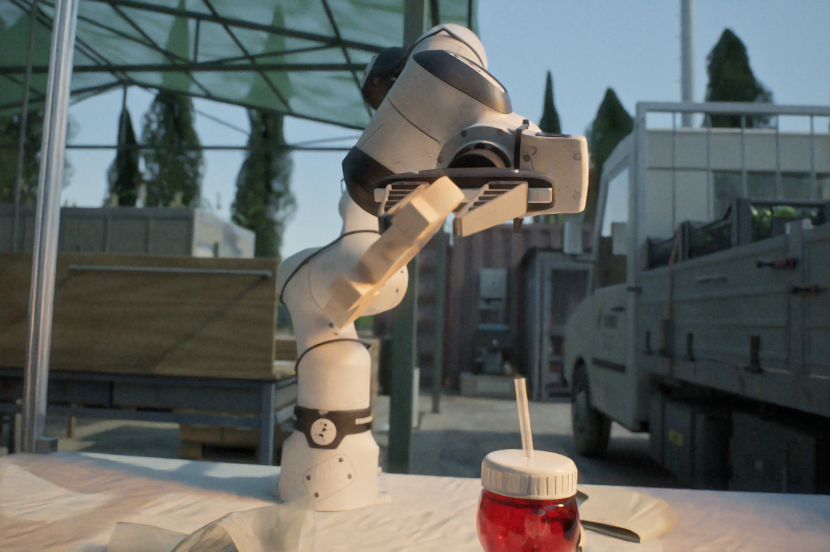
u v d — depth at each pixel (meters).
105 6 5.152
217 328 2.245
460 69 0.575
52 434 4.767
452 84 0.571
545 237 9.128
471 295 9.109
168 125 15.739
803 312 1.668
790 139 3.389
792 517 0.894
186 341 2.250
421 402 7.542
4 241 8.290
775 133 3.397
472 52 0.784
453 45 0.776
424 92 0.577
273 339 2.228
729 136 3.414
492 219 0.390
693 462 2.487
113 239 8.180
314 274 0.910
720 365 2.193
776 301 1.813
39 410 1.144
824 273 1.572
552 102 15.646
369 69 0.959
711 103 3.305
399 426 2.163
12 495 0.868
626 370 3.533
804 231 1.670
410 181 0.470
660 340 2.744
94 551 0.683
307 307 0.936
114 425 5.272
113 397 2.362
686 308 2.540
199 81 6.778
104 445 4.482
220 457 4.188
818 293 1.597
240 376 2.225
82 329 2.281
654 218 3.412
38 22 5.833
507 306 9.092
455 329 9.091
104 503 0.856
